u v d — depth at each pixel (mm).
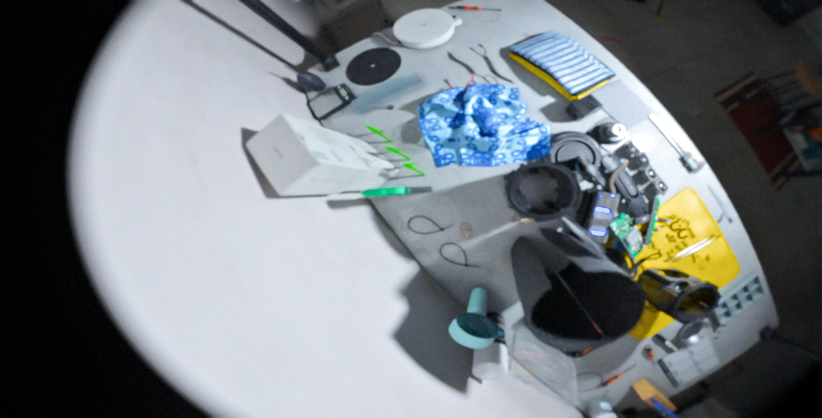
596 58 539
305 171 260
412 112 545
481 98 508
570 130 523
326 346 181
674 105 1312
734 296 479
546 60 508
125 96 118
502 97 534
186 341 82
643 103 538
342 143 384
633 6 1401
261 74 405
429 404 201
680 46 1361
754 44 1372
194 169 180
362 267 346
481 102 511
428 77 554
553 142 512
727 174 1261
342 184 367
